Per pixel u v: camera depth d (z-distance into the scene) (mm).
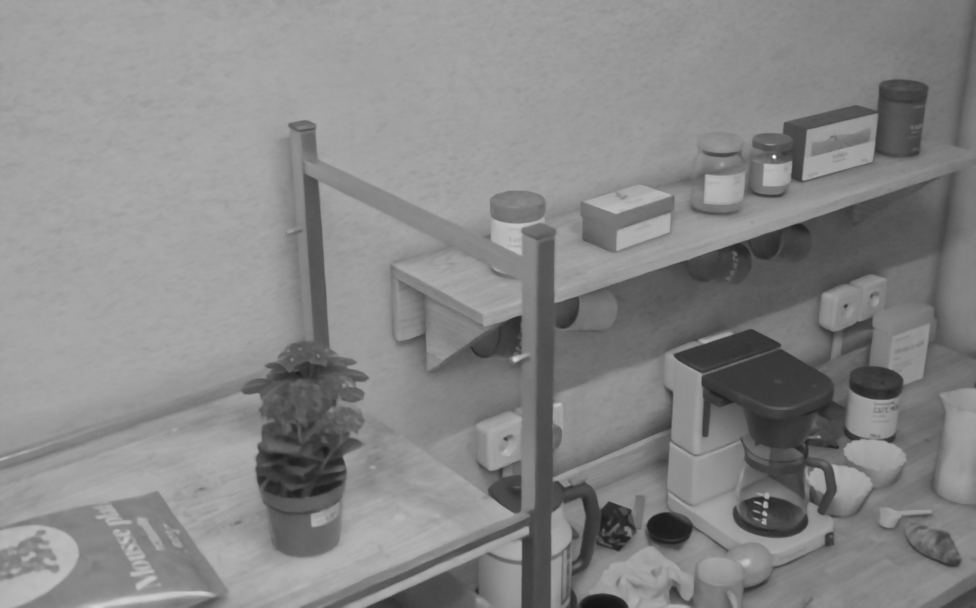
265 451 1513
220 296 1907
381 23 1917
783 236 2479
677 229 2191
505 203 1986
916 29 2687
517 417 2319
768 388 2227
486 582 2100
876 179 2407
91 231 1753
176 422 1840
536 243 1452
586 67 2183
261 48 1814
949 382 2889
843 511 2411
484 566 2093
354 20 1888
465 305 1933
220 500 1659
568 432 2458
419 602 1804
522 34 2080
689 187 2377
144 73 1723
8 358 1742
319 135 1917
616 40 2203
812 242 2715
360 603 1478
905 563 2291
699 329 2588
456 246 1588
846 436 2682
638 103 2283
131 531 1504
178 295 1865
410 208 1661
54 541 1467
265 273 1940
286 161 1898
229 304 1921
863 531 2379
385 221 2041
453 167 2086
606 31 2183
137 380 1871
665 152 2364
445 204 2101
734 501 2407
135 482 1699
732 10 2346
